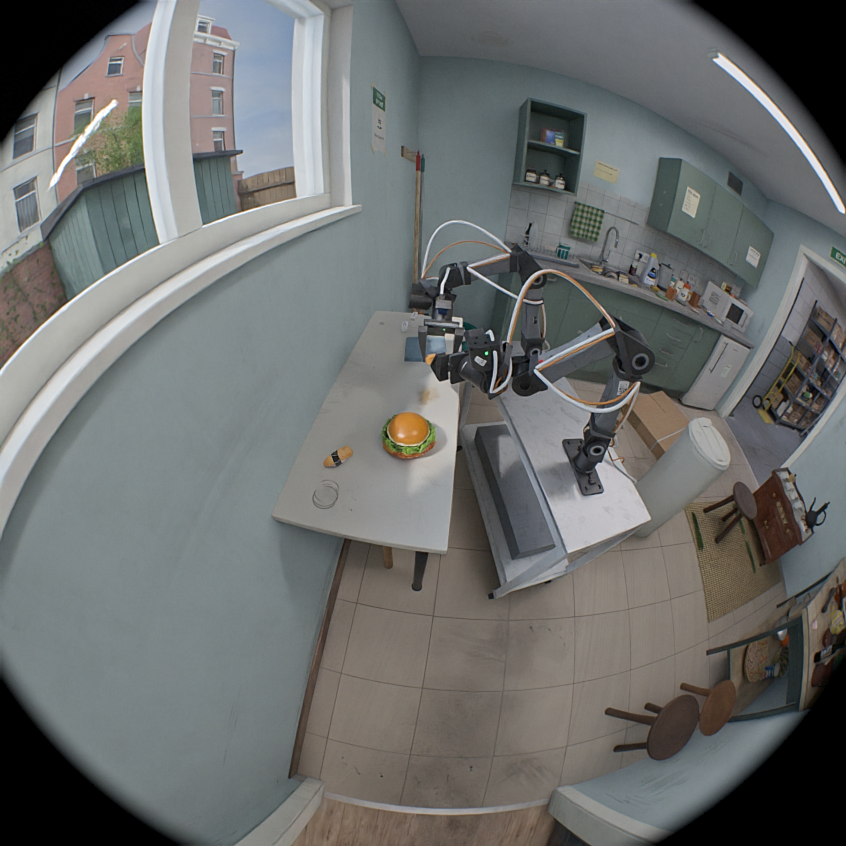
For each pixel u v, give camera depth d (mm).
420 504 609
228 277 355
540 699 697
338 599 1043
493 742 572
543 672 788
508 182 1608
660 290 1645
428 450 682
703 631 689
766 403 2005
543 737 552
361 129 635
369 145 739
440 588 1100
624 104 840
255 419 499
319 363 766
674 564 1037
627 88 652
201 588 325
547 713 640
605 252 1796
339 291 819
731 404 1768
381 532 559
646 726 425
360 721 652
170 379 282
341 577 1113
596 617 934
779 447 1561
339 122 546
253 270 412
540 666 811
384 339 1081
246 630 429
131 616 171
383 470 669
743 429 1791
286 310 551
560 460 730
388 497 619
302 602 731
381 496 620
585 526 587
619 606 949
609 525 582
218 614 354
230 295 371
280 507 583
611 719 531
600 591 1024
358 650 886
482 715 675
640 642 784
